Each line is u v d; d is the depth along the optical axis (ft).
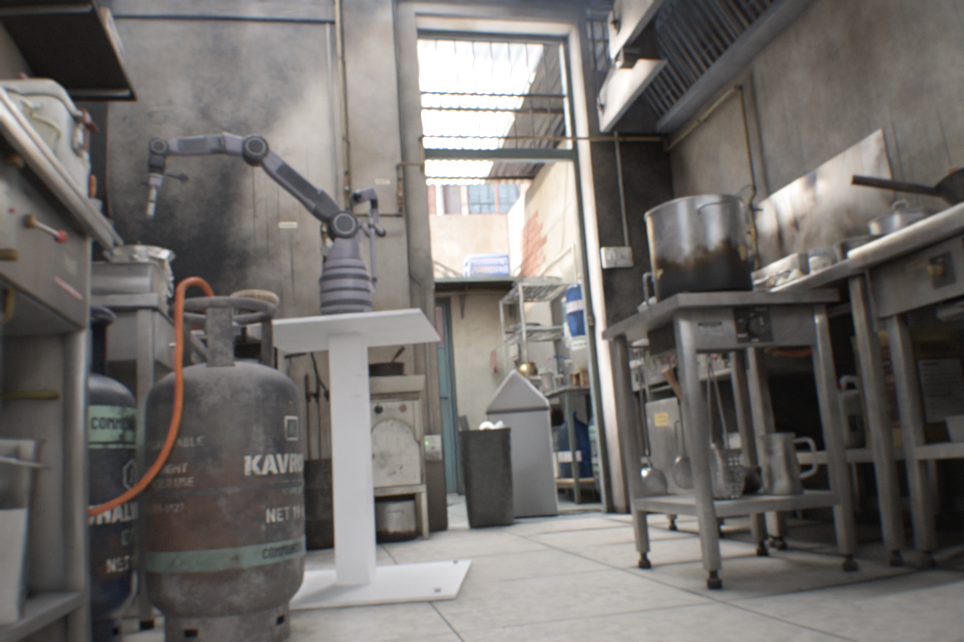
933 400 6.948
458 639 5.031
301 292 13.237
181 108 13.407
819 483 9.974
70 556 4.559
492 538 11.183
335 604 6.550
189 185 13.199
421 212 13.907
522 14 15.008
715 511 6.226
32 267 3.844
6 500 3.440
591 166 14.721
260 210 13.354
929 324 6.631
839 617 4.780
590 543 9.785
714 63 12.569
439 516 13.015
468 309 26.486
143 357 6.392
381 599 6.531
